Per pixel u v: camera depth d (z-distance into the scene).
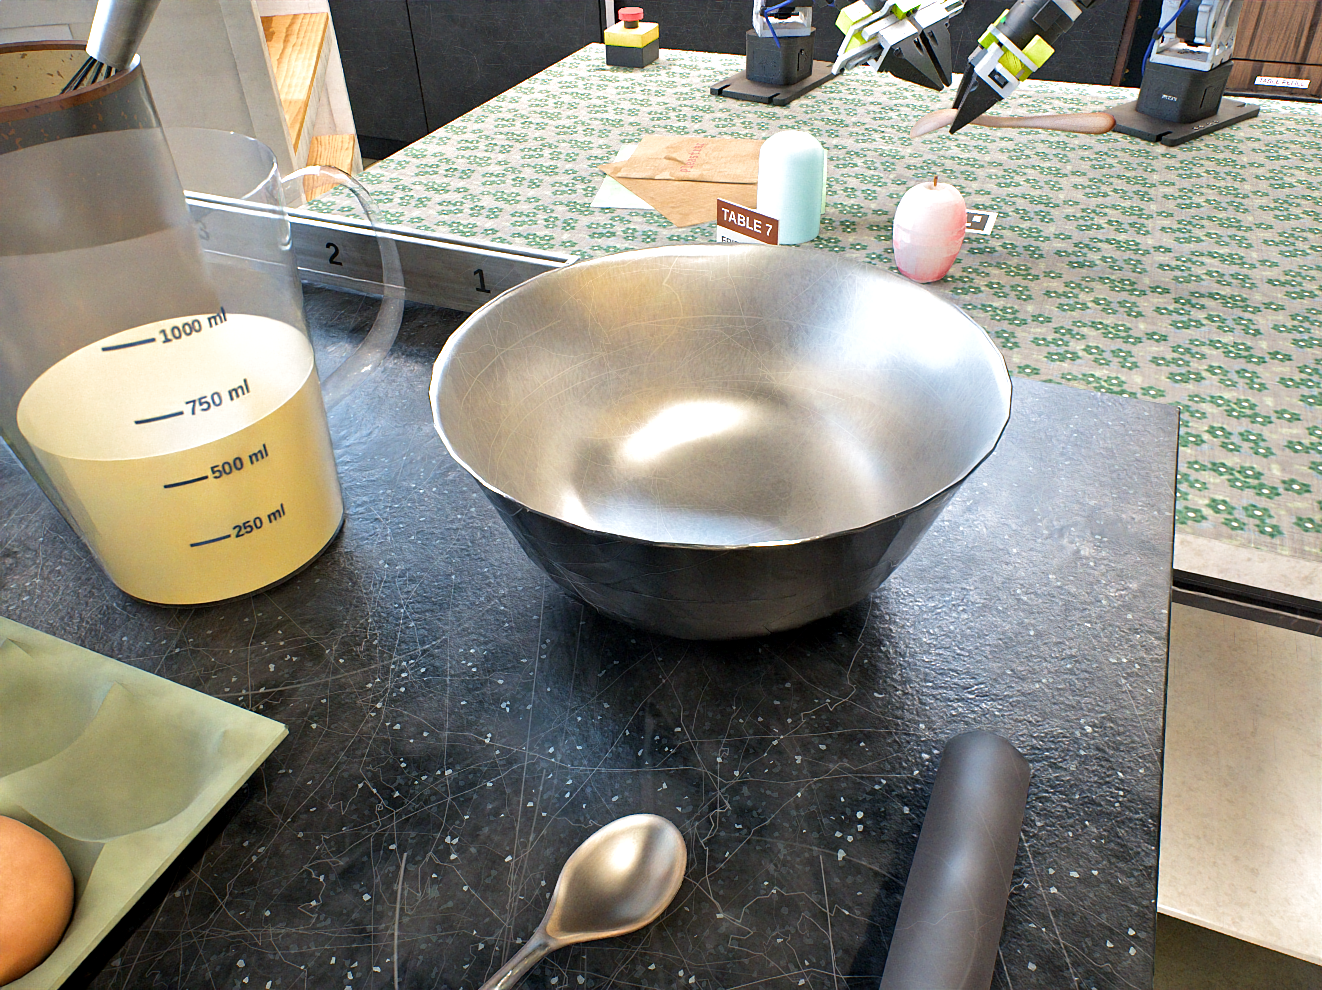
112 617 0.380
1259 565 0.671
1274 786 1.081
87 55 0.483
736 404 0.443
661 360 0.438
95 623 0.378
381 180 1.252
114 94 0.428
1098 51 2.299
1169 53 1.305
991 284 0.982
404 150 1.339
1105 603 0.373
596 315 0.422
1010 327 0.912
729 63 1.637
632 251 0.423
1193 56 1.291
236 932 0.279
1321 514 0.692
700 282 0.430
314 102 2.169
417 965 0.270
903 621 0.368
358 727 0.335
